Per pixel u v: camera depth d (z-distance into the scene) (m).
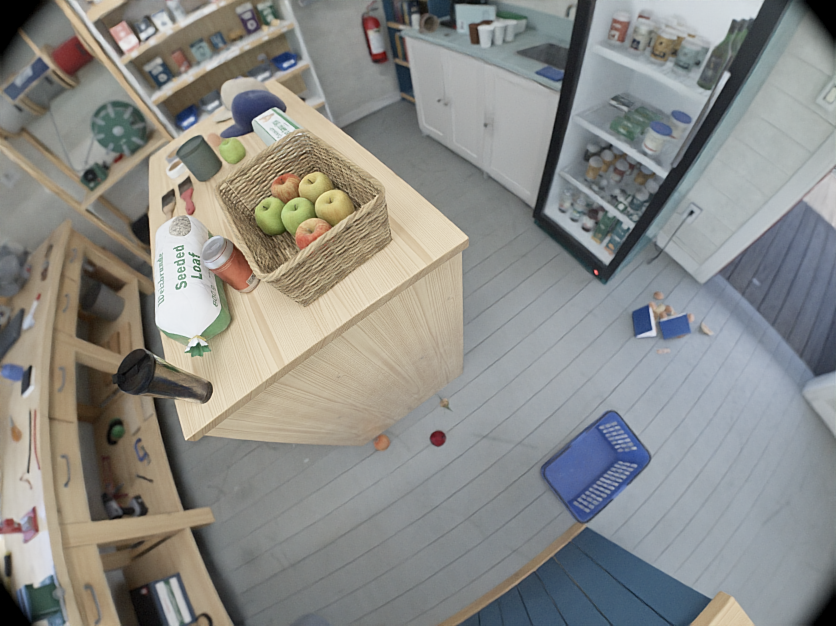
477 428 1.404
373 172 0.660
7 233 1.276
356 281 0.537
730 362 1.313
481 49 1.293
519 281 1.698
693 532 1.020
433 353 0.972
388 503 1.305
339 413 0.863
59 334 1.029
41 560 0.498
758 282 1.466
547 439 1.334
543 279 1.684
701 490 1.092
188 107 1.650
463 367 1.538
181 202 0.757
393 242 0.563
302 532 1.279
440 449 1.385
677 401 1.293
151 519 0.986
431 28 1.499
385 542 1.229
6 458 0.669
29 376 0.794
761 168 0.900
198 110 1.712
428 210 0.586
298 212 0.535
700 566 0.944
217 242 0.471
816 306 1.317
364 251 0.524
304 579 1.177
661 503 1.113
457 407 1.459
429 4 1.545
